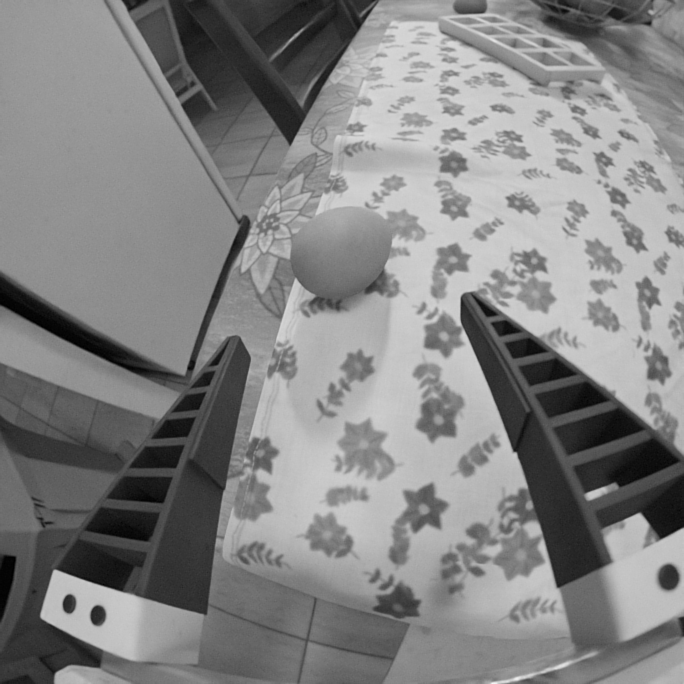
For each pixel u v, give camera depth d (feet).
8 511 1.101
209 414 0.259
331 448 0.464
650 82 0.744
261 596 2.477
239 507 0.448
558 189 0.574
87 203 1.755
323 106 0.830
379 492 0.429
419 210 0.603
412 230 0.586
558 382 0.199
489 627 0.328
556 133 0.647
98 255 1.950
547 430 0.172
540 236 0.537
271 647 2.253
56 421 3.625
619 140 0.614
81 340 2.176
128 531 0.212
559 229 0.536
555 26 1.015
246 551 0.416
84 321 1.914
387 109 0.768
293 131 1.244
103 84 1.535
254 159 4.847
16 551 1.045
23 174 1.223
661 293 0.448
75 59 1.232
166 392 3.028
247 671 2.157
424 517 0.405
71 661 1.844
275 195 0.694
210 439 0.252
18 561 1.055
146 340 2.569
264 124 5.298
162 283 2.683
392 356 0.501
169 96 2.192
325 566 0.394
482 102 0.732
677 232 0.485
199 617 0.171
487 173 0.612
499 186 0.598
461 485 0.412
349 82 0.877
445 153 0.627
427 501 0.413
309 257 0.441
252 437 0.490
